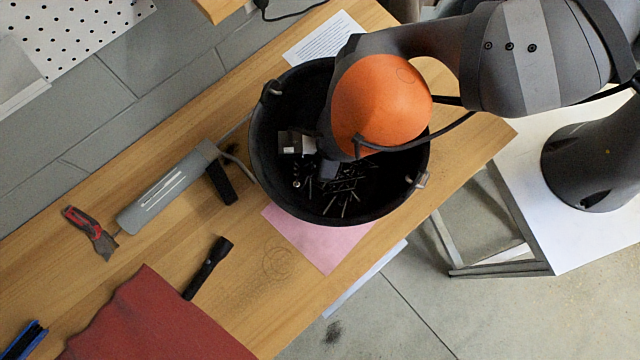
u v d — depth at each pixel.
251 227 0.902
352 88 0.497
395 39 0.532
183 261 0.884
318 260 0.877
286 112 0.770
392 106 0.472
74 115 0.768
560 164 0.972
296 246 0.886
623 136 0.816
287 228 0.896
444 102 0.565
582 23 0.389
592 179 0.911
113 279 0.876
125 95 0.820
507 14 0.425
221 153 0.910
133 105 0.860
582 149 0.914
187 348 0.836
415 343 1.671
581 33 0.390
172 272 0.878
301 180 0.917
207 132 0.963
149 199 0.863
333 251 0.882
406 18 1.241
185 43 0.824
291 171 0.918
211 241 0.895
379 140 0.513
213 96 0.988
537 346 1.663
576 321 1.687
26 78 0.526
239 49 0.968
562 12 0.394
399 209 0.908
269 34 1.007
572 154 0.941
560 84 0.412
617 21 0.380
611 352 1.655
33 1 0.533
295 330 0.844
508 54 0.416
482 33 0.430
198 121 0.971
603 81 0.415
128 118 0.882
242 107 0.979
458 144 0.947
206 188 0.927
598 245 0.975
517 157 1.035
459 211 1.813
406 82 0.481
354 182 0.872
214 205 0.916
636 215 0.993
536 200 1.005
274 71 1.004
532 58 0.408
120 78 0.775
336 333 1.684
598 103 1.072
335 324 1.693
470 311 1.701
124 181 0.934
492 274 1.300
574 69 0.401
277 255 0.885
